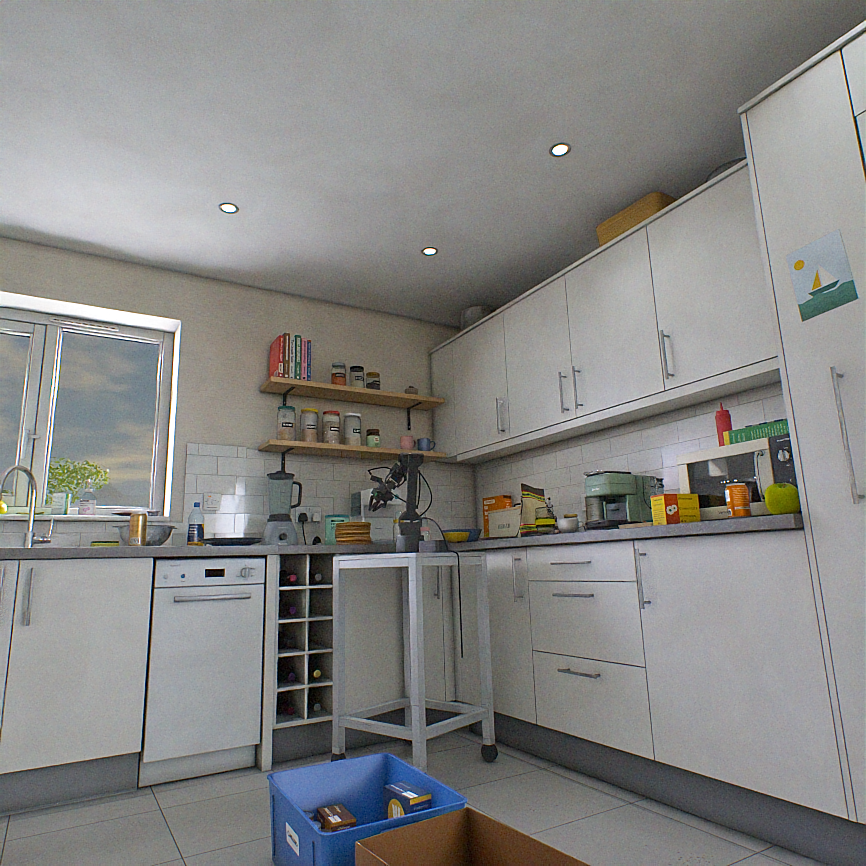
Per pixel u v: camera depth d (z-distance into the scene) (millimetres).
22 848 1883
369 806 1923
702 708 1913
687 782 2003
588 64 2045
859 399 1603
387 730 2365
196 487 3187
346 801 1895
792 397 1753
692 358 2354
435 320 4136
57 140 2323
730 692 1839
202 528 2969
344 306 3853
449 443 3812
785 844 1727
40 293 3006
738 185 2246
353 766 1931
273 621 2676
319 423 3614
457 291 3709
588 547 2381
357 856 1289
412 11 1829
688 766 1938
